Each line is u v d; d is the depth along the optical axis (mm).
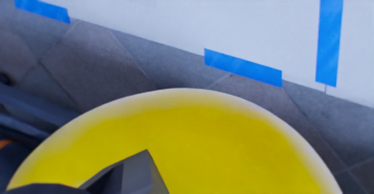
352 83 1401
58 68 1933
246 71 1543
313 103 1492
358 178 1543
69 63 1892
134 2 1615
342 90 1425
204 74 1627
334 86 1430
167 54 1658
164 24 1602
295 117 1545
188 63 1636
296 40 1418
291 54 1446
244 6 1443
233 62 1549
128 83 1800
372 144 1465
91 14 1723
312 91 1475
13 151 1888
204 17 1522
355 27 1322
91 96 1922
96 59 1817
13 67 2057
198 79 1648
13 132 1962
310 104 1498
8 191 52
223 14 1487
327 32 1364
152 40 1654
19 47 1981
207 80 1633
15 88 2116
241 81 1574
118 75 1804
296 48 1430
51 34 1864
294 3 1369
